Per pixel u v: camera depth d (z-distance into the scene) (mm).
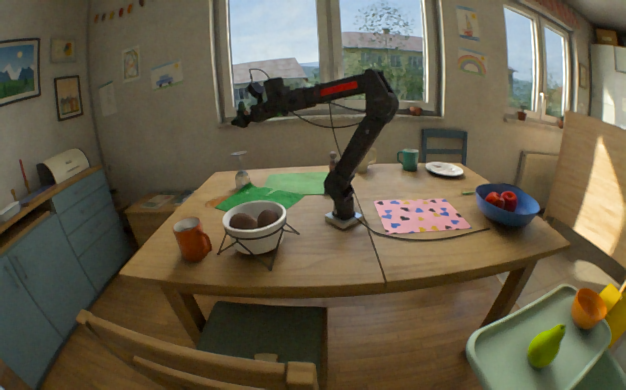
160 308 1268
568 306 314
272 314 743
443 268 508
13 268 548
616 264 910
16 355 363
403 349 999
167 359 240
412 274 505
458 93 1544
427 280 496
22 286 586
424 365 892
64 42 1012
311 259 585
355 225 717
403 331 1101
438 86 1621
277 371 222
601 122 797
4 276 469
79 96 1371
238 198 935
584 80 1266
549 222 1781
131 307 1237
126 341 241
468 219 692
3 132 635
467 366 821
